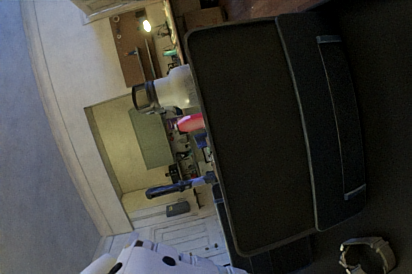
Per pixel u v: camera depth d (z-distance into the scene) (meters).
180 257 0.092
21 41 2.433
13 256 1.579
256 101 0.195
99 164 3.491
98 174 3.541
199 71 0.189
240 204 0.205
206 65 0.189
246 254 0.207
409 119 0.131
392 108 0.148
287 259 0.379
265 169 0.203
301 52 0.183
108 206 3.748
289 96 0.197
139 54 3.048
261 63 0.192
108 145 5.305
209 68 0.190
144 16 2.880
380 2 0.120
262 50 0.191
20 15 2.382
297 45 0.182
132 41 2.973
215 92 0.192
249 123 0.197
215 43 0.187
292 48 0.182
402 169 0.148
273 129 0.199
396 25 0.115
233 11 2.269
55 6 2.606
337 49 0.184
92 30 2.842
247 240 0.209
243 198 0.204
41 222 2.240
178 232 3.711
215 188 0.381
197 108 3.379
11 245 1.612
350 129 0.193
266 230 0.210
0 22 1.927
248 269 0.365
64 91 3.051
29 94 2.577
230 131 0.197
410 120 0.130
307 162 0.205
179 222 3.973
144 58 3.077
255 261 0.367
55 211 2.618
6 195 1.778
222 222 0.374
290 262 0.378
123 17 2.838
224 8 2.519
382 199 0.180
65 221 2.781
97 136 5.019
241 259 0.367
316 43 0.183
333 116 0.191
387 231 0.173
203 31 0.186
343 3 0.156
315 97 0.188
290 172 0.205
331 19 0.181
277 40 0.191
